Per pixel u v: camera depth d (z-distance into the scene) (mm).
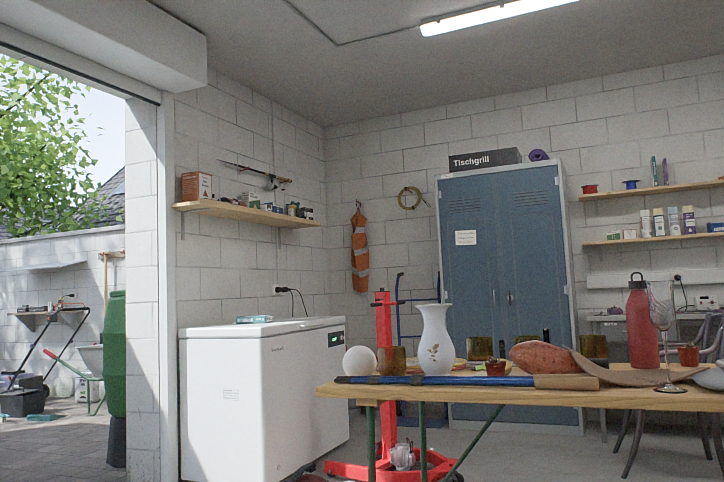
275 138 4306
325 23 3118
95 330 6058
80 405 5582
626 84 4050
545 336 1600
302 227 4338
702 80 3853
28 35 2434
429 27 3115
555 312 3713
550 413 3681
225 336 2951
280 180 4322
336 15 3034
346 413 3664
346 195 4921
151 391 3024
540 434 3695
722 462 2716
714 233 3588
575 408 3619
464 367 1617
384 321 3092
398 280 4484
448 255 4042
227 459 2886
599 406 1174
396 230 4703
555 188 3770
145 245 3118
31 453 3830
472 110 4508
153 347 3041
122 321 3450
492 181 3945
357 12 3012
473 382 1329
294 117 4605
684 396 1123
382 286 4719
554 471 2956
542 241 3780
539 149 3880
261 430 2817
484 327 3898
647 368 1472
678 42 3593
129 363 3104
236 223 3761
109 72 2826
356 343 4779
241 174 3860
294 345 3143
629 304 1512
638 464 3004
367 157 4864
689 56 3830
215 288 3505
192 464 2975
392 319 4661
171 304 3062
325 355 3467
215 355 2965
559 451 3303
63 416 5042
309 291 4591
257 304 3905
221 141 3686
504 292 3855
